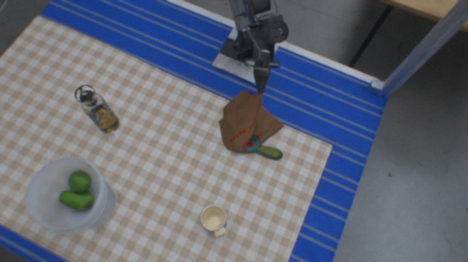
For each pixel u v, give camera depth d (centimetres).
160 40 127.2
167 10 132.5
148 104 117.3
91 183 98.6
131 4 133.0
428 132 205.0
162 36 127.9
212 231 94.0
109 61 123.2
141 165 109.3
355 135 115.4
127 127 114.0
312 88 121.6
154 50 125.6
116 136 112.7
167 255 99.7
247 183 108.2
